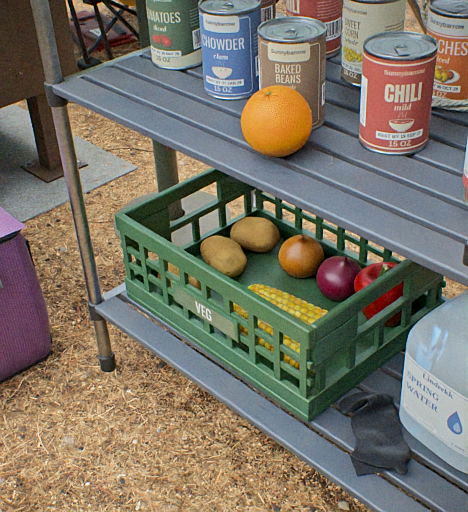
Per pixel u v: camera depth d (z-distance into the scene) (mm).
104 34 2303
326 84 1038
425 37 857
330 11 1073
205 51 992
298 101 845
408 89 830
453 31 915
